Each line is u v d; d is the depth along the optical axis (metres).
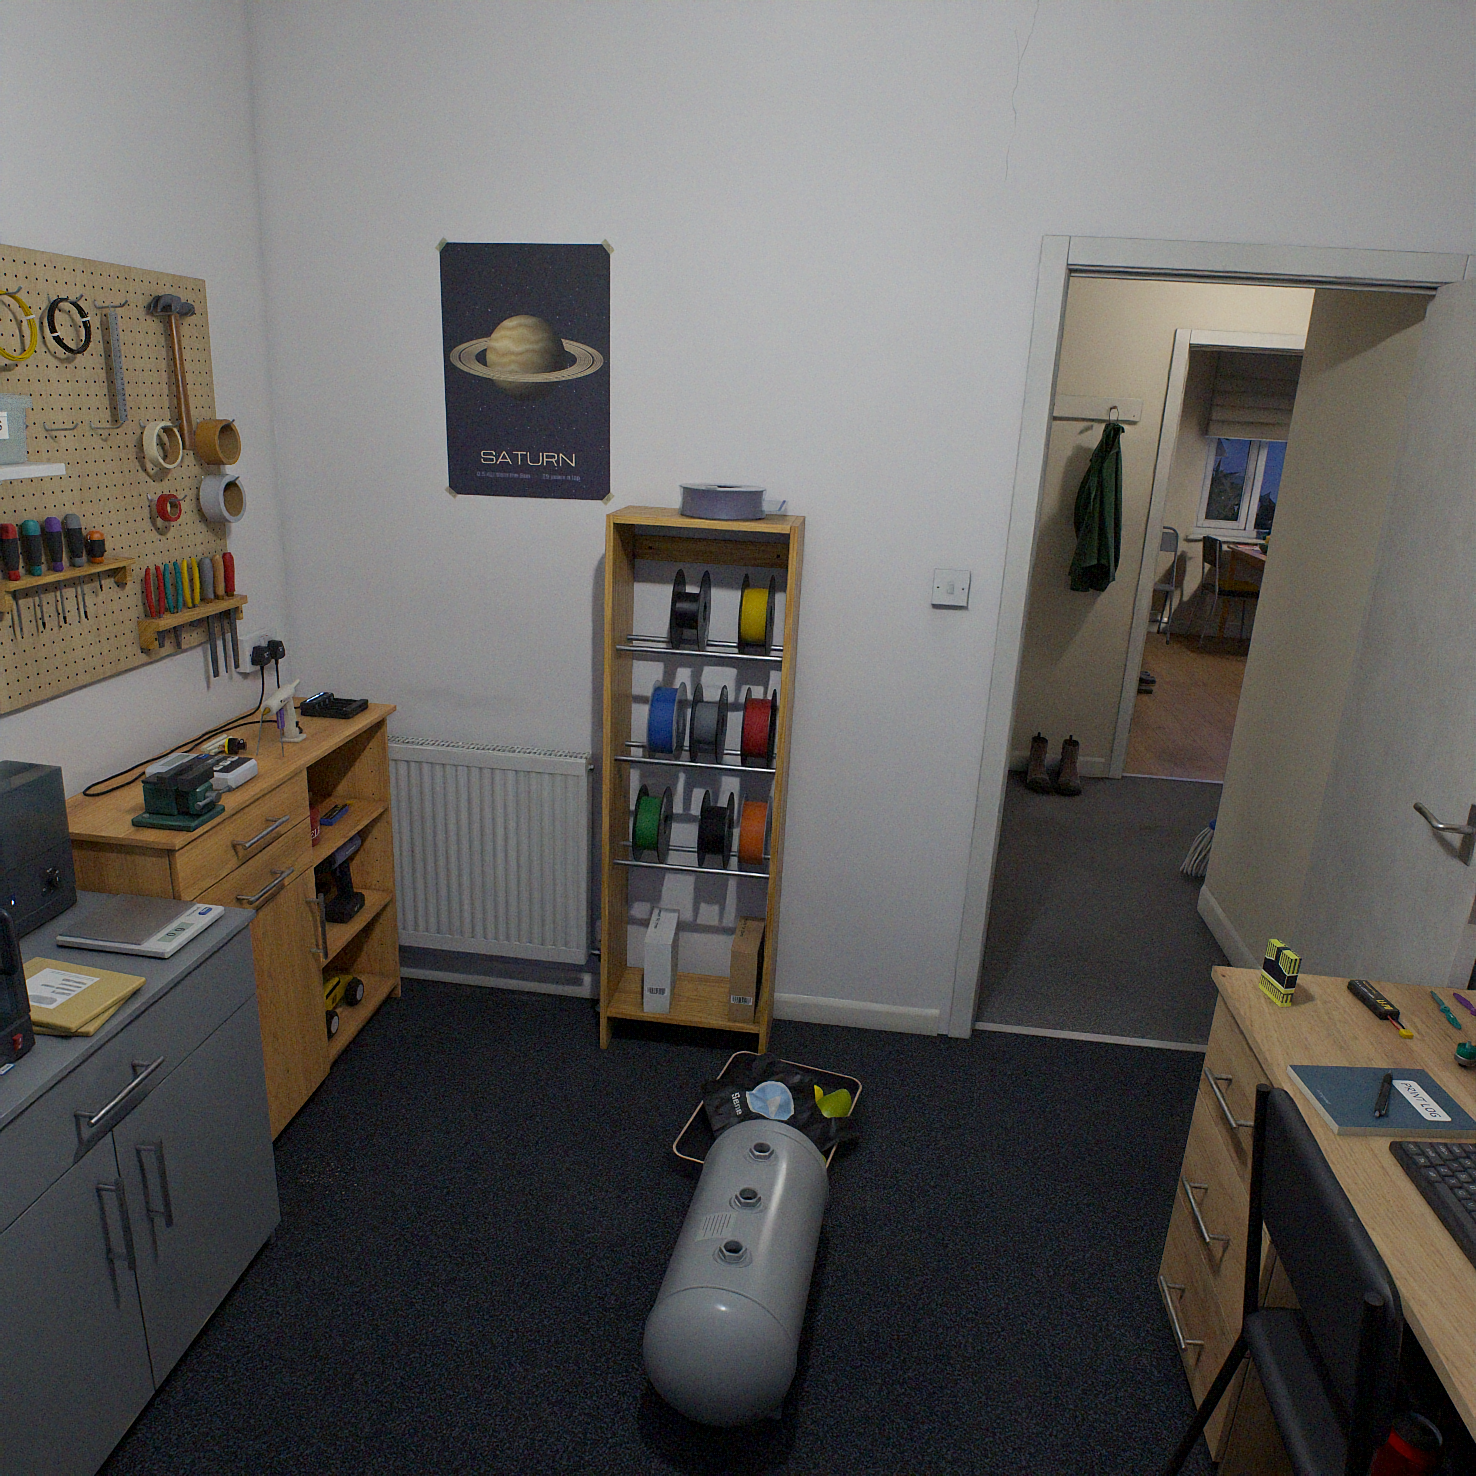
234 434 2.451
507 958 3.137
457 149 2.518
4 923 1.411
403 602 2.860
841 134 2.410
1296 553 3.273
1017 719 5.233
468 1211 2.287
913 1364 1.970
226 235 2.491
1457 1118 1.507
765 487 2.658
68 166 1.987
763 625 2.548
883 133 2.399
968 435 2.563
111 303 2.058
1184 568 8.759
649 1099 2.687
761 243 2.497
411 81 2.487
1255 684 3.529
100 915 1.865
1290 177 2.324
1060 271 2.422
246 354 2.615
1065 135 2.355
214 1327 1.967
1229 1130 1.826
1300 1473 1.312
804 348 2.552
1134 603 5.006
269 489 2.770
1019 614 2.655
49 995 1.618
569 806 2.869
